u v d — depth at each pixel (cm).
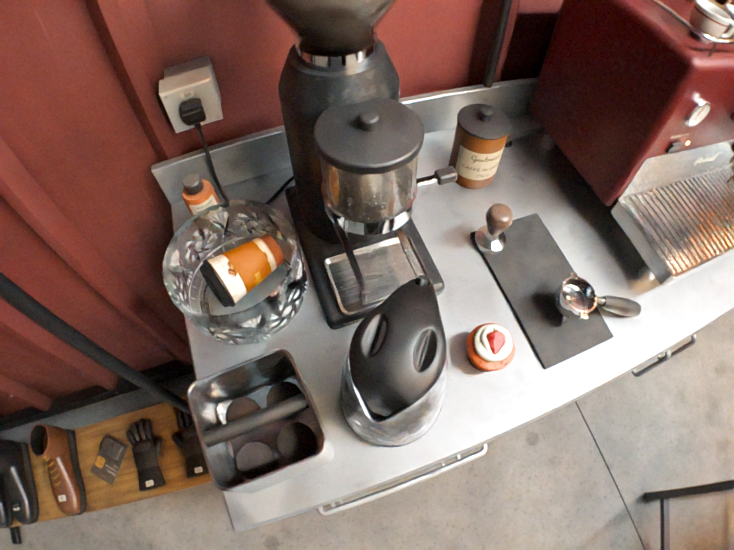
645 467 139.1
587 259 75.2
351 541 127.0
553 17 77.9
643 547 124.9
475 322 68.4
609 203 71.9
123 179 74.7
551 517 131.4
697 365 159.4
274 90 72.8
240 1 55.6
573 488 136.2
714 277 74.6
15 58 44.3
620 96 59.3
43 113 54.8
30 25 41.7
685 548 122.7
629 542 125.7
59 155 62.9
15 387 115.3
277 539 125.9
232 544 123.9
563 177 85.0
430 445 58.9
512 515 132.0
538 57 87.3
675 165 67.0
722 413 148.6
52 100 53.9
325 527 128.8
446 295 70.6
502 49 77.6
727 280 74.4
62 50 48.1
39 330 99.3
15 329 89.8
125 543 119.7
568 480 137.7
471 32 76.2
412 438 54.9
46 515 104.8
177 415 123.9
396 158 42.7
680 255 64.6
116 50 50.2
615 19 53.2
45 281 86.7
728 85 49.9
